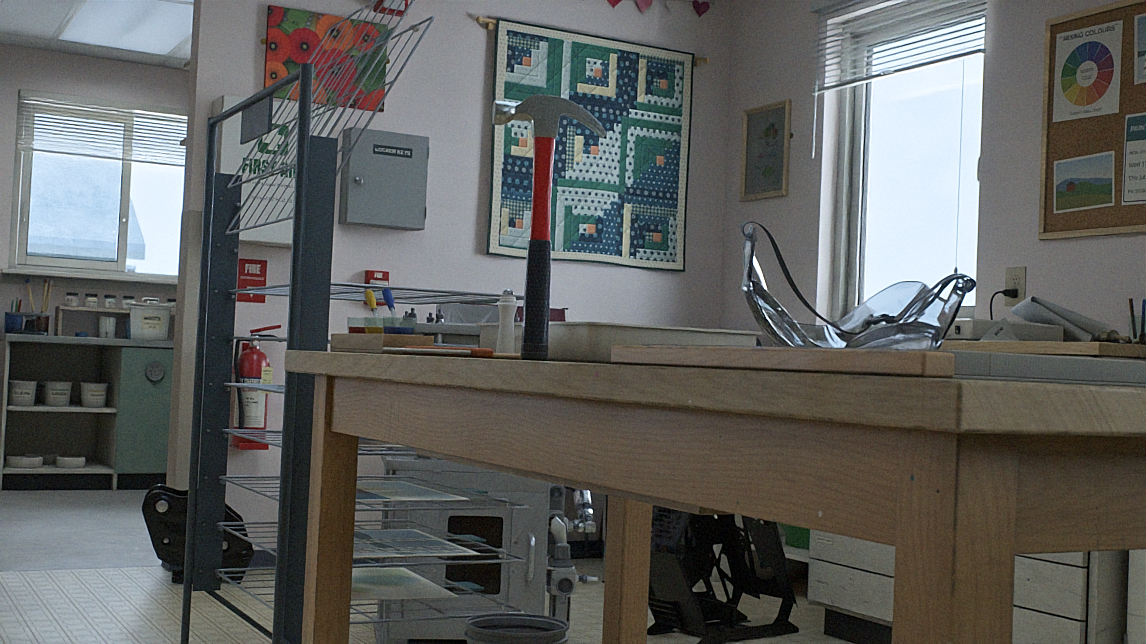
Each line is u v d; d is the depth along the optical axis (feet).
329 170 8.069
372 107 15.850
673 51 17.869
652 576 12.153
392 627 11.215
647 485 4.204
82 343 22.140
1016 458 3.096
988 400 2.874
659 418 4.164
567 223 17.091
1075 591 9.981
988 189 14.122
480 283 16.580
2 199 23.413
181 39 22.566
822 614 13.860
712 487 3.893
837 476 3.412
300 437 7.968
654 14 17.843
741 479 3.772
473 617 8.318
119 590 13.454
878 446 3.285
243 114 9.228
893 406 3.010
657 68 17.774
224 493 9.939
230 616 12.399
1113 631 9.966
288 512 7.856
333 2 15.697
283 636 7.908
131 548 16.245
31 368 23.532
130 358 22.533
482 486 11.378
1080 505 3.268
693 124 18.130
